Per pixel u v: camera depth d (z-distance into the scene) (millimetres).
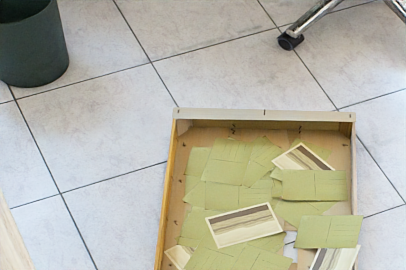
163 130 2149
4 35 2014
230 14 2373
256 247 1955
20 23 1985
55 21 2079
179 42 2312
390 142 2147
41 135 2131
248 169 2071
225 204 2015
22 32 2017
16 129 2139
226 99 2209
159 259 1896
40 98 2195
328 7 2261
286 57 2292
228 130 2141
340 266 1900
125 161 2095
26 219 1998
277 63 2280
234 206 2013
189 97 2209
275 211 2020
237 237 1966
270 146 2111
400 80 2258
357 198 2053
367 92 2233
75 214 2009
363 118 2186
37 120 2156
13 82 2194
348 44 2323
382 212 2035
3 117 2159
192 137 2132
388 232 2004
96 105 2187
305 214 2017
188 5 2388
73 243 1967
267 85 2238
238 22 2358
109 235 1980
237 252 1946
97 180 2063
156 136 2139
